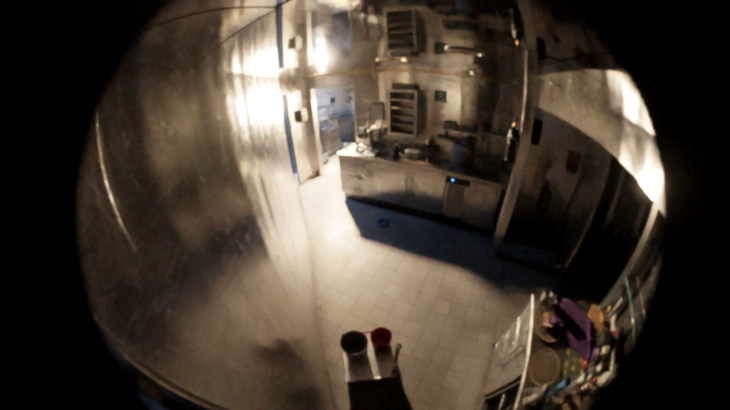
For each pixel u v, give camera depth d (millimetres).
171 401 811
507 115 2679
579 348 771
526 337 1109
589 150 1949
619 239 2169
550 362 799
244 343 476
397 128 3702
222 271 486
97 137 73
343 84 3666
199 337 290
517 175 2146
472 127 2966
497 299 2272
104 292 83
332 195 4404
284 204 1689
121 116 124
